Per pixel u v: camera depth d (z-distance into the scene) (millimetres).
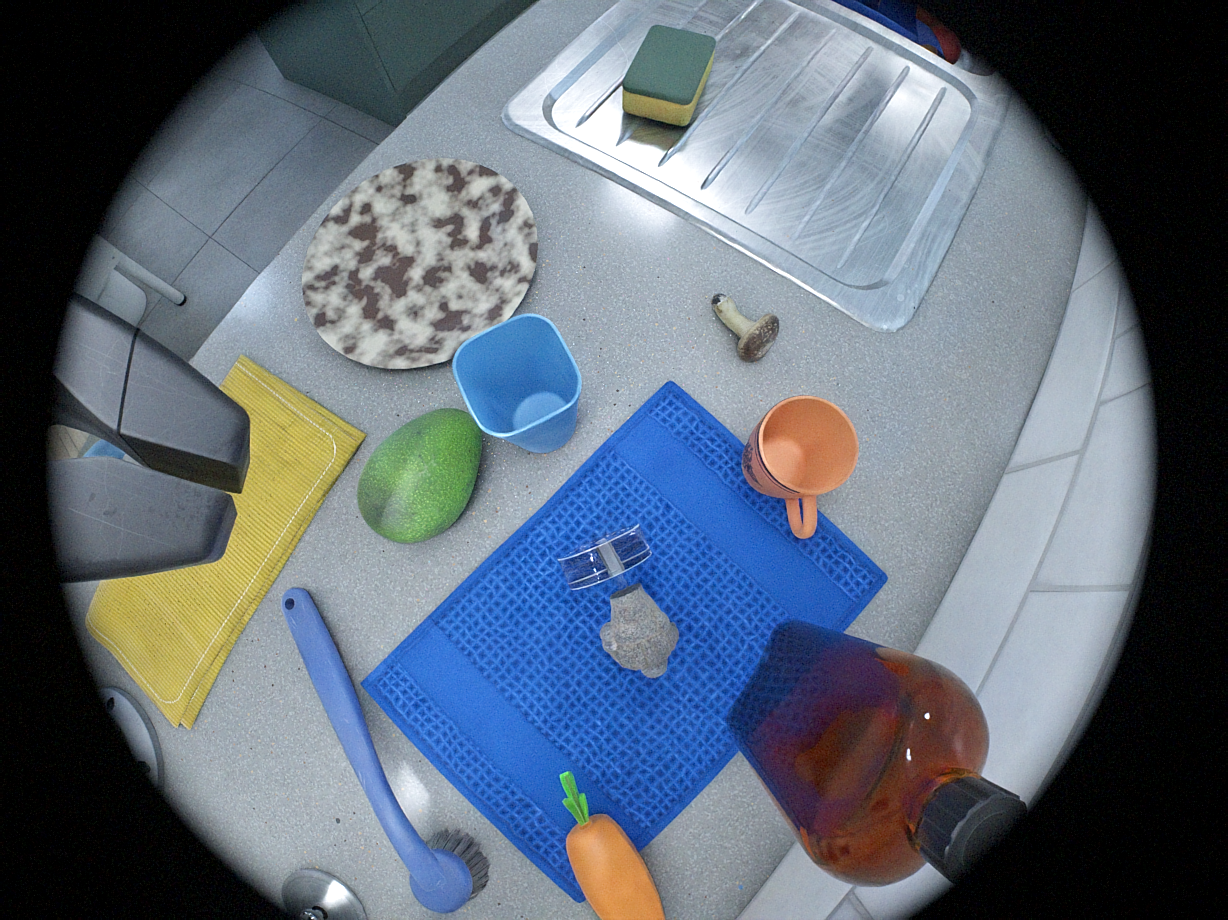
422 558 344
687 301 378
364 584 341
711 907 287
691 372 366
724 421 357
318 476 353
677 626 325
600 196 401
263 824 305
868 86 429
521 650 325
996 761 197
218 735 320
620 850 268
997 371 358
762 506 340
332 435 359
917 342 365
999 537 301
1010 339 363
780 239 393
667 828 301
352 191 392
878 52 441
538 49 444
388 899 293
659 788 304
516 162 413
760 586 329
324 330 365
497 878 296
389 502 282
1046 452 302
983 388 355
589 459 351
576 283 385
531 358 314
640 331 374
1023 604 248
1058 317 366
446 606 333
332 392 373
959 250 381
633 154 416
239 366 375
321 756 316
